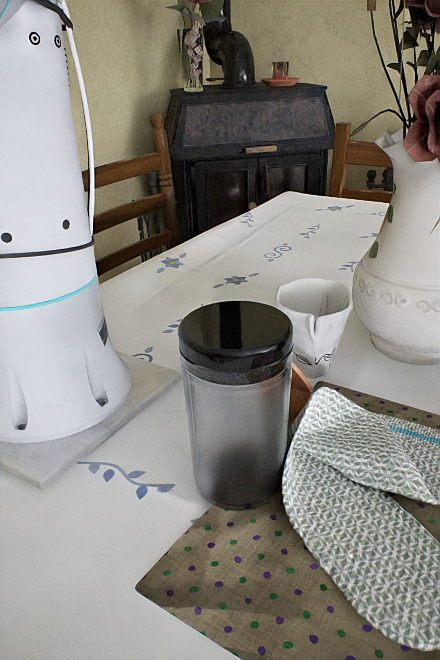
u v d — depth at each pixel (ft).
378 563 1.162
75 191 1.406
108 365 1.660
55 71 1.295
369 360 1.922
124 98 6.668
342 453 1.396
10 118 1.210
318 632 1.043
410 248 1.711
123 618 1.085
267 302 2.376
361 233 3.174
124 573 1.177
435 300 1.684
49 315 1.438
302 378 1.537
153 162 4.486
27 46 1.238
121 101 6.617
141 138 7.180
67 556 1.221
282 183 6.912
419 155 1.406
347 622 1.059
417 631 1.026
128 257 4.471
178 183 6.908
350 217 3.463
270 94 6.452
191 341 1.138
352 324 2.168
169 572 1.173
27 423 1.524
